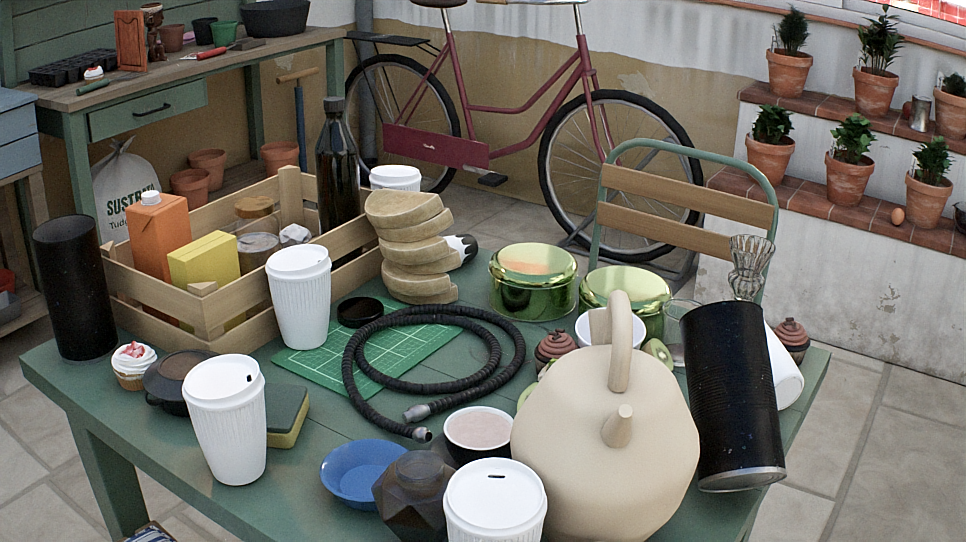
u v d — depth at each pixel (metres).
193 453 0.948
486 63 3.569
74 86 2.302
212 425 0.842
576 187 3.550
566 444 0.722
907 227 2.352
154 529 1.180
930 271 2.317
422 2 3.105
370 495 0.889
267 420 0.964
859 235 2.422
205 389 0.854
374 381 1.097
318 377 1.102
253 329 1.150
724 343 0.883
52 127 2.313
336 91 3.068
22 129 2.118
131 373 1.044
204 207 1.340
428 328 1.225
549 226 3.472
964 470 1.984
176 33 2.659
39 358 1.117
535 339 1.208
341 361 1.139
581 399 0.723
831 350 2.589
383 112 4.007
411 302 1.293
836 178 2.456
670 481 0.722
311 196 1.492
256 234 1.256
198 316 1.067
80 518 1.809
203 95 2.543
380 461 0.936
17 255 2.571
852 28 2.631
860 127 2.421
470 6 3.500
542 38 3.368
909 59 2.548
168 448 0.953
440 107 3.801
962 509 1.838
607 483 0.709
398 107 3.572
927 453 2.071
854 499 1.926
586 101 2.924
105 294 1.113
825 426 2.216
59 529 1.761
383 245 1.256
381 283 1.360
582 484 0.713
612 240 3.354
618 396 0.718
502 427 0.932
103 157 2.859
